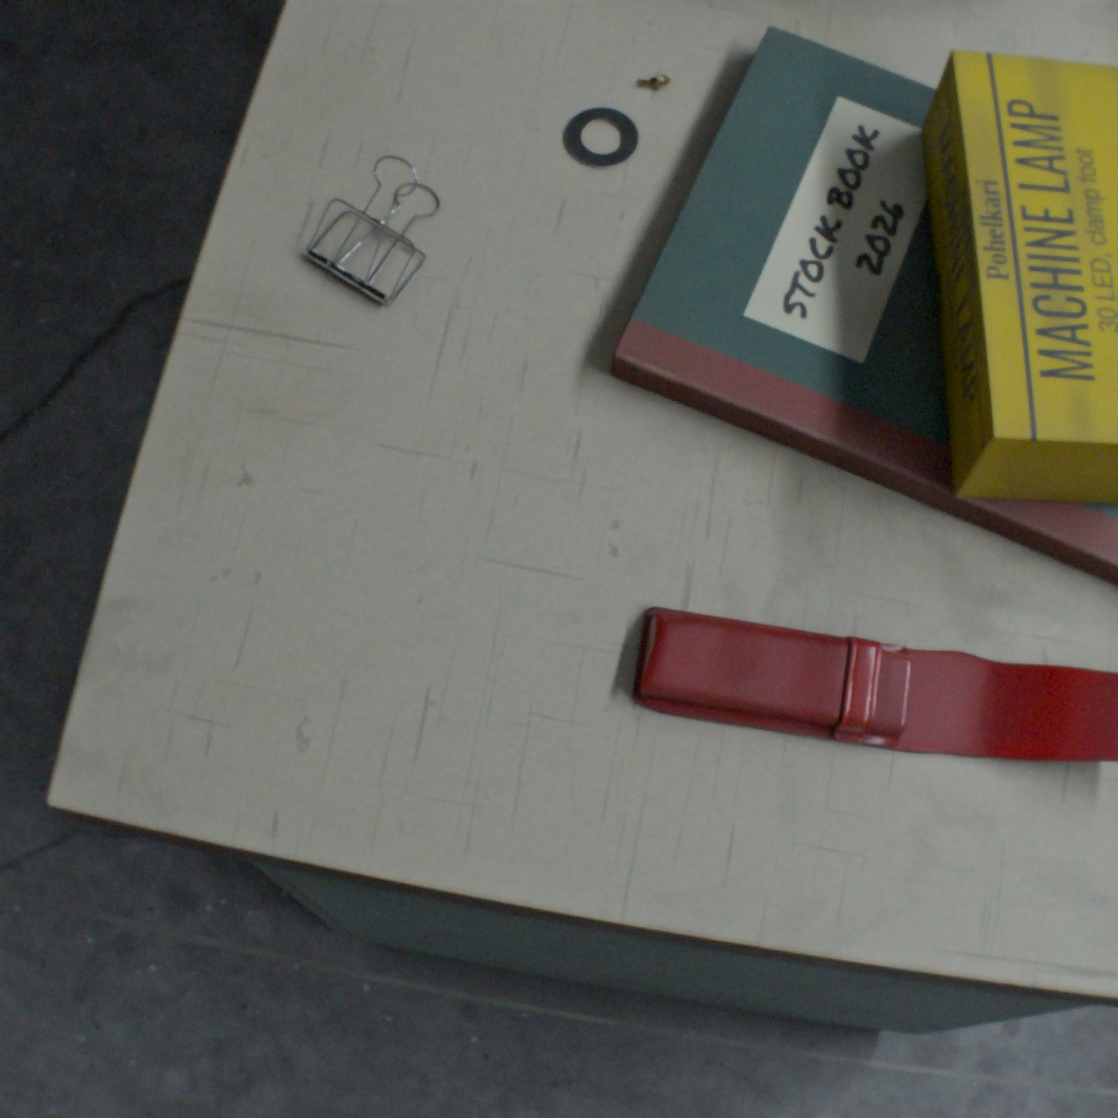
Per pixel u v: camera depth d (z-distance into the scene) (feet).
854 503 2.382
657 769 2.248
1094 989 2.149
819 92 2.539
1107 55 2.673
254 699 2.271
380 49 2.640
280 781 2.234
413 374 2.439
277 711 2.266
